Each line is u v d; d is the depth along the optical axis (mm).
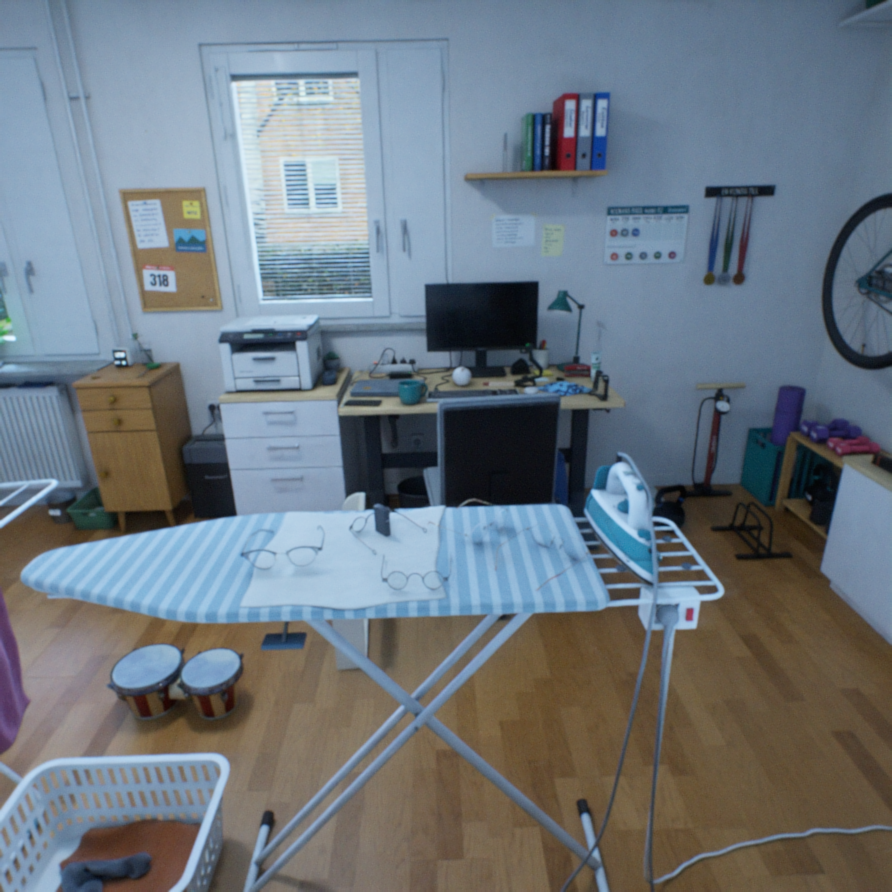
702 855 1510
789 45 2767
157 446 2910
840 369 3133
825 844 1536
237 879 1488
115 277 3053
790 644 2234
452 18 2701
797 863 1494
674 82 2809
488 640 2294
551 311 2892
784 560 2759
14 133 2833
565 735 1873
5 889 1389
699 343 3241
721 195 2943
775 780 1710
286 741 1875
